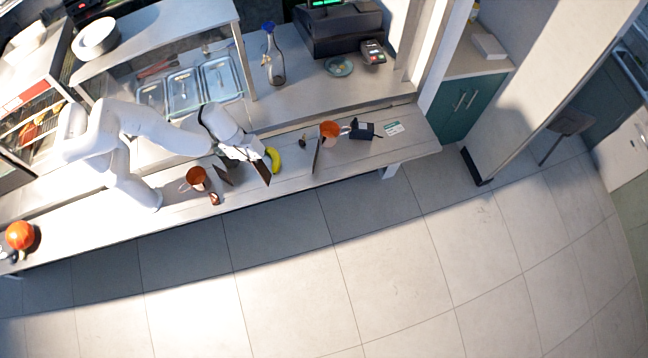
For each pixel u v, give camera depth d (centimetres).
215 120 82.3
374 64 120.9
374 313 172.1
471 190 185.6
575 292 140.6
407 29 100.2
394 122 120.1
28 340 200.6
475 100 141.7
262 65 134.4
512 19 99.9
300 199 205.2
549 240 159.6
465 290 164.6
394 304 171.6
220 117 82.6
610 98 125.0
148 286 201.4
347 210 197.2
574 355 124.6
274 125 122.6
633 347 103.2
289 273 189.8
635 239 121.4
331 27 117.4
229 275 195.4
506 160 147.8
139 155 128.5
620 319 117.7
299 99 124.8
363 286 179.0
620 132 123.2
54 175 135.2
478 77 121.6
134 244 214.0
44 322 204.1
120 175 97.3
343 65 127.4
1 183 128.3
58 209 134.1
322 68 129.2
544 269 154.1
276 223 202.2
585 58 66.3
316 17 113.9
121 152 100.2
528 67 103.7
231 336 181.7
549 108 99.1
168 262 205.1
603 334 120.3
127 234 122.5
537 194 172.9
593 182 161.9
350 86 123.4
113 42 91.8
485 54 115.0
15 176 127.9
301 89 126.5
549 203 168.2
